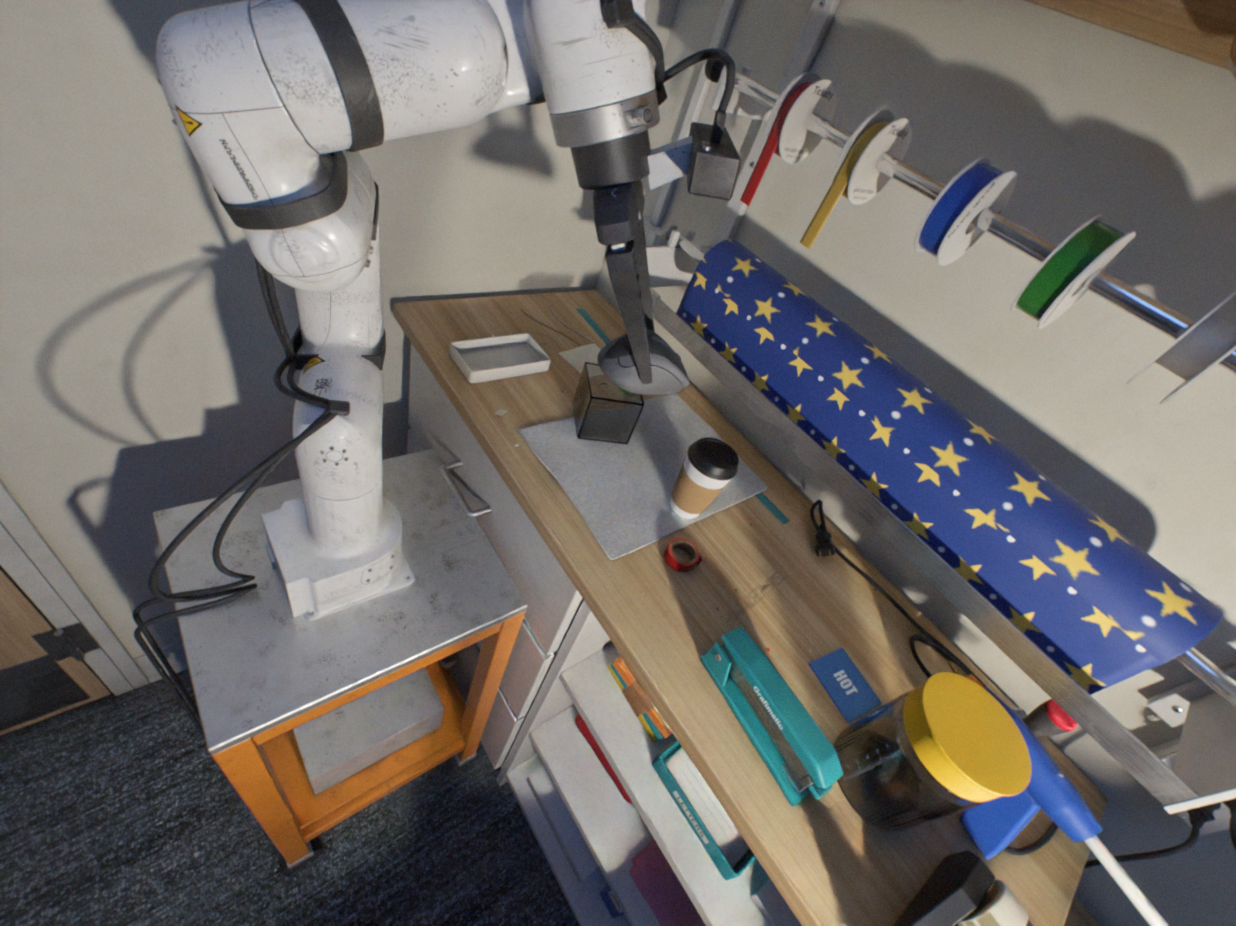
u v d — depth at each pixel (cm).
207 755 109.9
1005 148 54.8
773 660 60.2
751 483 80.3
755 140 73.8
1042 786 46.6
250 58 29.6
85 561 87.3
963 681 48.1
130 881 94.8
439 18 30.2
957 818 54.0
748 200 62.9
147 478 83.4
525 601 73.8
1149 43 45.7
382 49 30.5
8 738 102.5
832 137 56.0
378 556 63.4
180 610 59.3
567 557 61.4
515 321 91.4
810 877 46.1
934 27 56.7
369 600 67.1
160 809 102.3
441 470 81.5
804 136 59.4
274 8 29.7
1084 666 48.3
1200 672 45.4
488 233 87.9
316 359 54.2
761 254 79.4
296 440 47.0
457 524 78.8
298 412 50.5
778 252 77.2
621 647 57.0
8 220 55.0
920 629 69.5
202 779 107.1
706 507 69.3
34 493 75.3
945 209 47.0
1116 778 61.4
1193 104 44.7
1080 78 49.4
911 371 67.3
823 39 65.4
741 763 51.1
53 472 74.8
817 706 57.9
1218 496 49.4
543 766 116.0
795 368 63.2
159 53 29.6
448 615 68.9
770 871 47.0
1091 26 48.0
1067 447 57.1
